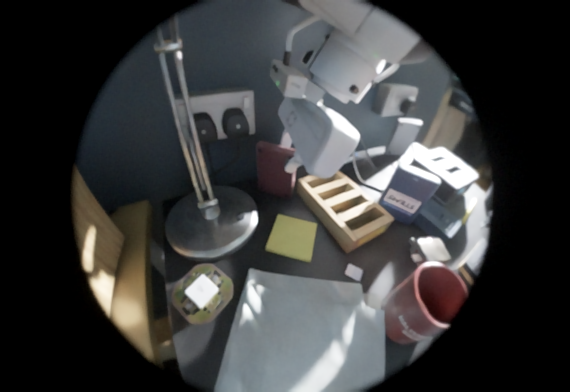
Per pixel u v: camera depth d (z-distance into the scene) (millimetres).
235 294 254
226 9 252
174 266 276
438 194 404
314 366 192
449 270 190
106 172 329
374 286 270
